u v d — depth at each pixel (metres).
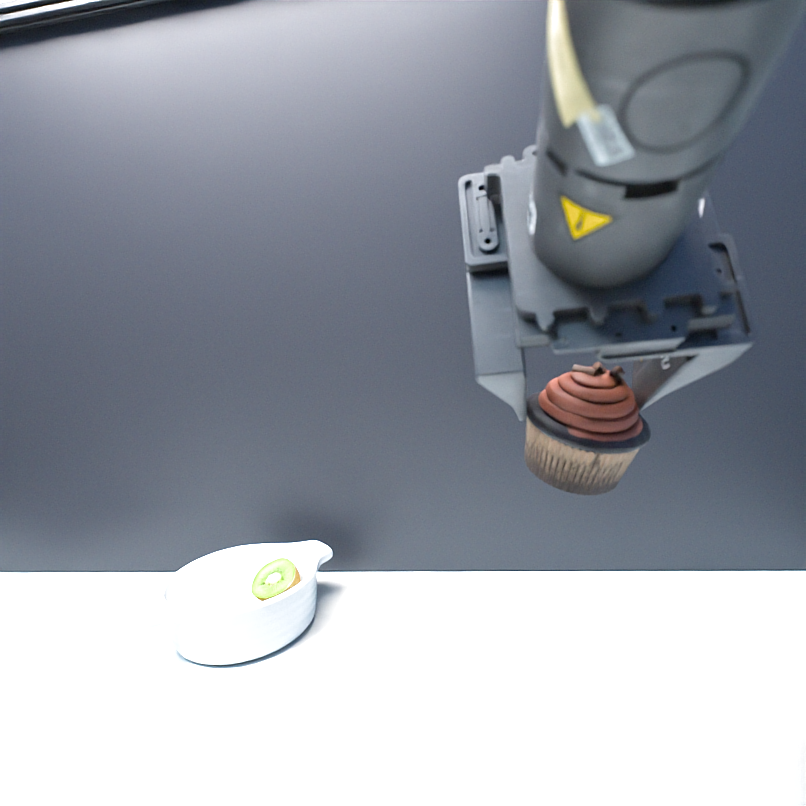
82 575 0.674
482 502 0.587
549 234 0.183
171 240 0.598
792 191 0.496
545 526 0.580
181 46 0.564
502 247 0.229
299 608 0.479
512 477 0.578
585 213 0.160
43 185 0.613
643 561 0.569
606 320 0.196
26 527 0.688
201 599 0.544
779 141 0.491
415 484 0.596
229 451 0.626
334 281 0.576
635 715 0.363
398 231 0.558
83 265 0.620
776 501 0.539
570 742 0.344
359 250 0.567
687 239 0.194
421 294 0.564
